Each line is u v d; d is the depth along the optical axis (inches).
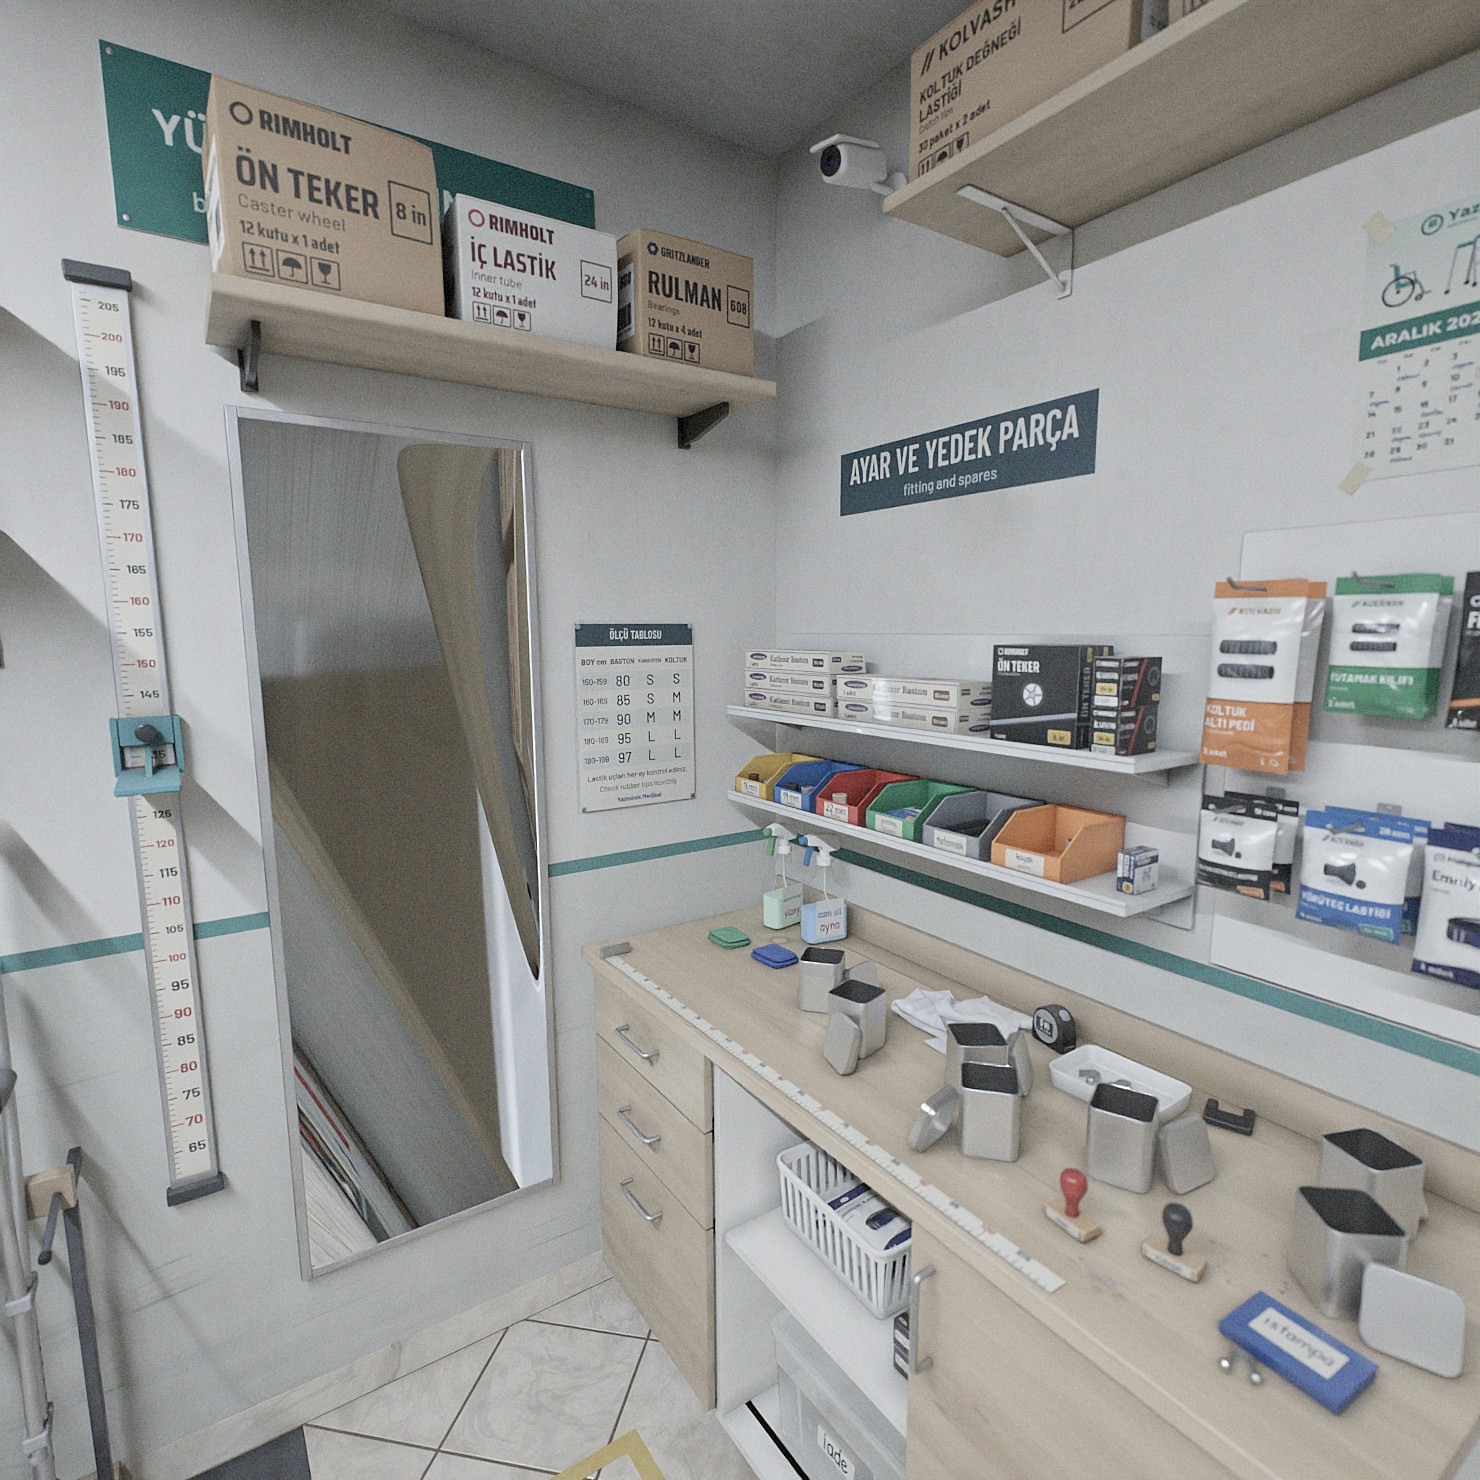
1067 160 44.79
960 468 61.50
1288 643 40.28
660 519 73.60
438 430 62.53
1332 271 41.46
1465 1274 35.60
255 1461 62.25
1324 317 41.90
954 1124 46.52
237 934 58.92
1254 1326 32.22
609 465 70.38
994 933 62.57
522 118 63.31
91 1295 56.53
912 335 64.31
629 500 71.76
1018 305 56.36
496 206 53.74
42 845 52.34
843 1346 50.40
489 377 60.85
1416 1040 41.25
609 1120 72.91
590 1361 70.81
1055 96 40.58
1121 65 37.80
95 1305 56.73
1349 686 38.44
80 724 52.71
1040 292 54.91
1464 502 38.02
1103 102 39.85
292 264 47.64
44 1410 48.64
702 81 65.16
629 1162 70.10
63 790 52.61
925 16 58.34
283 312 48.22
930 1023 57.05
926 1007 58.59
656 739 75.53
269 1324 63.10
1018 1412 37.02
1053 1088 50.10
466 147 61.37
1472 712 35.14
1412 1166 36.91
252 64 53.73
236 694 57.23
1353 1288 33.05
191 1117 58.08
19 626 50.54
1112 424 51.58
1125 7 38.64
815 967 59.68
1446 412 38.24
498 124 62.41
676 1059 61.42
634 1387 68.36
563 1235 76.42
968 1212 39.46
